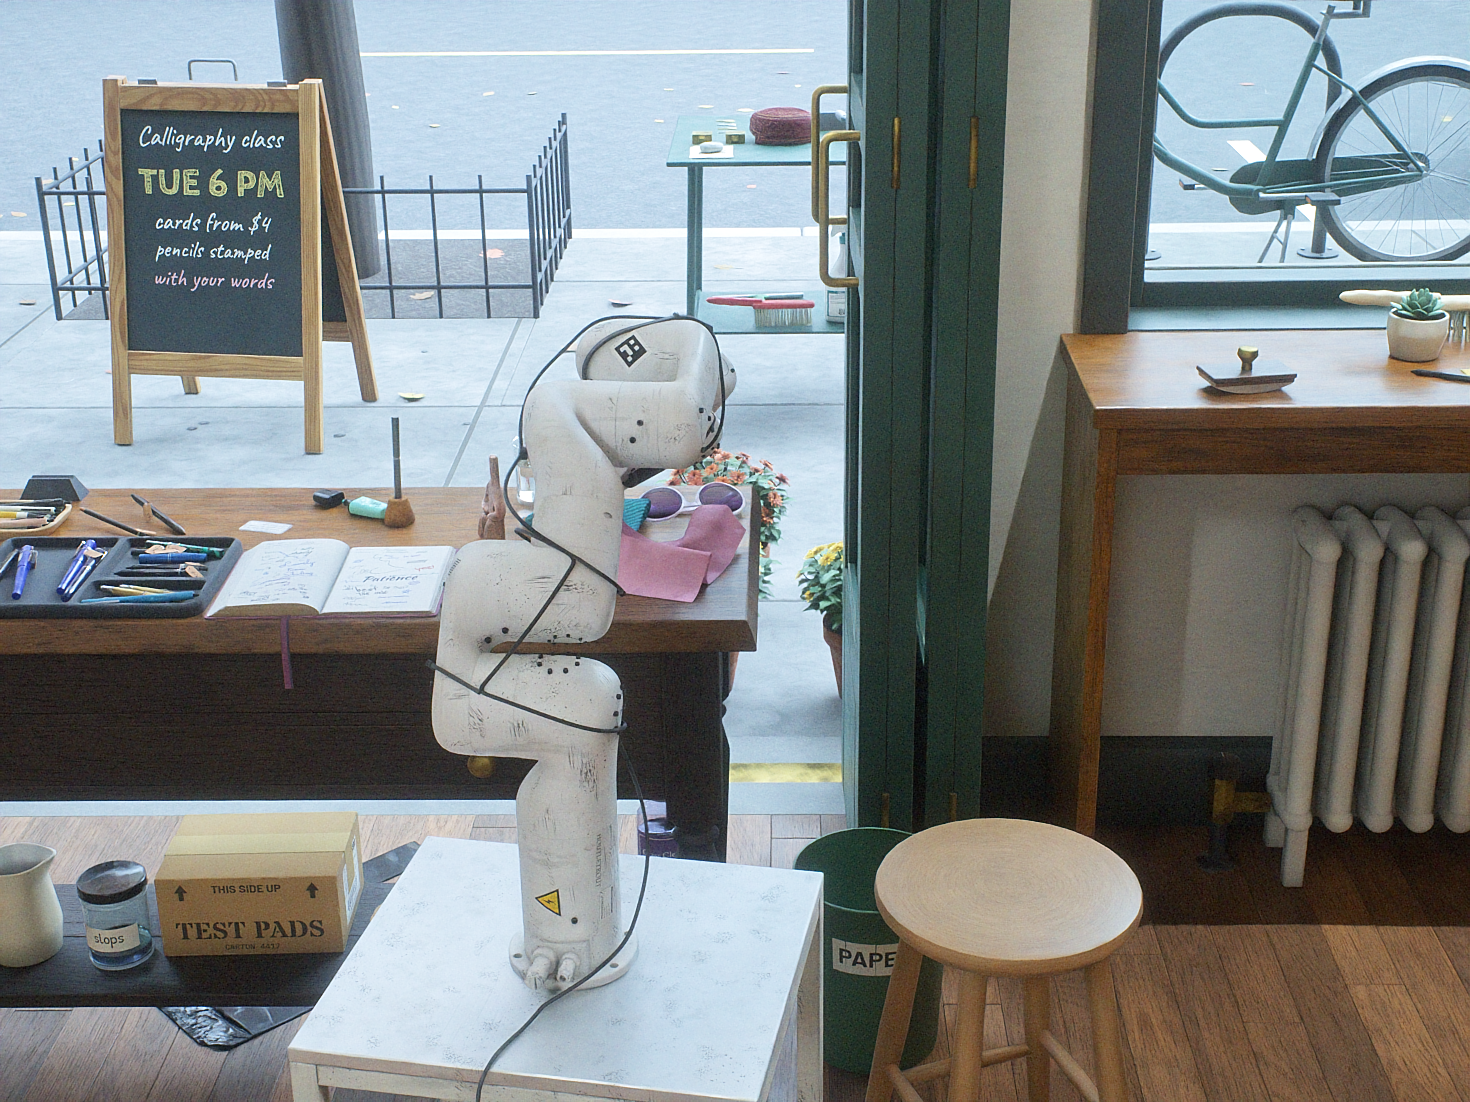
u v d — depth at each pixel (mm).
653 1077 1758
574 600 1819
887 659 2827
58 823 3384
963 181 2564
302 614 2306
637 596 2350
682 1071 1765
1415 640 3061
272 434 5240
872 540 2756
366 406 5451
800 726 3673
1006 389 3060
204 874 2641
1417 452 2731
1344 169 6404
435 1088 1793
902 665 2828
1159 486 3115
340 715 2374
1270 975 2929
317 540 2477
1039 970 2179
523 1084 1770
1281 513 3128
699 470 4024
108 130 5035
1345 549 2998
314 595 2328
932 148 2985
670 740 2367
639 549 2382
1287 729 3109
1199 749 3277
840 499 4747
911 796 2908
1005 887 2313
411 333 6099
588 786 1819
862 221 2626
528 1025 1823
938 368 2659
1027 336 3028
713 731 2362
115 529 2570
